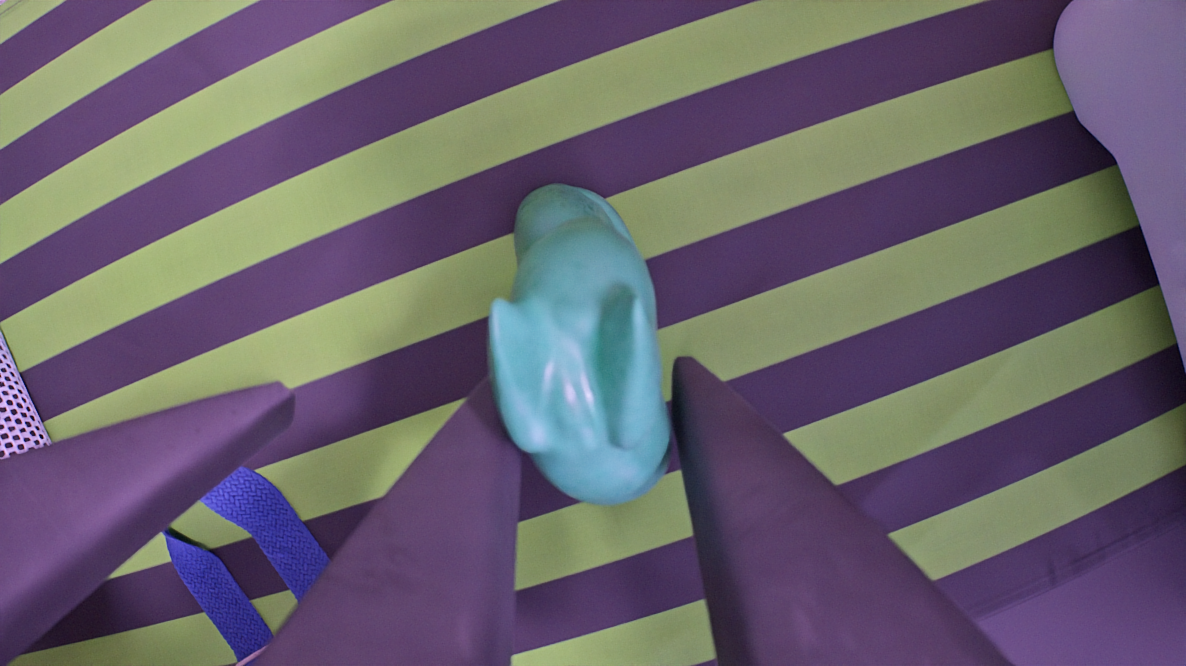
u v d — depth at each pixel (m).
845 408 0.245
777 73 0.242
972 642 0.085
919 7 0.237
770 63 0.242
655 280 0.248
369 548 0.106
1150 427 0.237
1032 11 0.234
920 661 0.084
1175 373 0.235
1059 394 0.239
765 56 0.242
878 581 0.096
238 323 0.260
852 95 0.240
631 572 0.253
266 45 0.254
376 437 0.258
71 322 0.265
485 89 0.249
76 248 0.264
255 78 0.255
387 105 0.252
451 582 0.100
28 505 0.111
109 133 0.261
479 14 0.248
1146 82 0.182
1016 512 0.242
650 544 0.252
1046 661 0.244
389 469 0.258
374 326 0.256
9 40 0.263
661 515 0.252
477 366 0.254
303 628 0.093
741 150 0.244
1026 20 0.234
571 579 0.255
